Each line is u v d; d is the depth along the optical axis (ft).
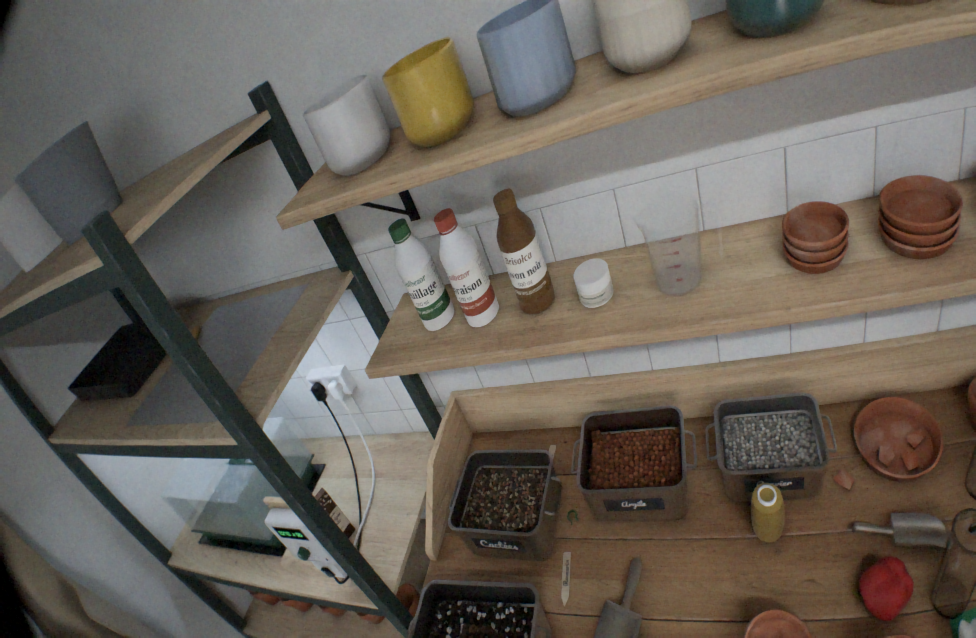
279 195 3.633
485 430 4.446
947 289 2.016
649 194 2.926
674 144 2.739
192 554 4.780
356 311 4.103
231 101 3.277
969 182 2.341
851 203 2.613
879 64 2.240
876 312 2.955
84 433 3.637
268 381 3.028
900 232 2.159
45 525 3.899
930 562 2.417
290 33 2.911
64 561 4.006
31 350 4.020
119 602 4.445
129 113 3.548
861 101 2.356
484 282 3.043
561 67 2.183
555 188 3.064
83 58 3.359
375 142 2.643
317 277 3.849
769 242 2.666
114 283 2.226
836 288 2.264
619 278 2.956
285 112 3.227
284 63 3.031
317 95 3.103
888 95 2.301
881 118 2.369
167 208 2.401
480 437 4.452
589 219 3.113
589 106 2.064
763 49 1.817
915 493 2.705
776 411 3.259
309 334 3.247
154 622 4.751
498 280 3.454
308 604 5.402
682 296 2.645
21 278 3.372
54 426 4.035
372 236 3.632
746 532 3.011
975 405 2.644
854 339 3.102
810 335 3.172
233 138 2.837
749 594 2.756
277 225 3.804
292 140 3.271
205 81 3.235
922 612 2.276
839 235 2.246
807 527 2.871
